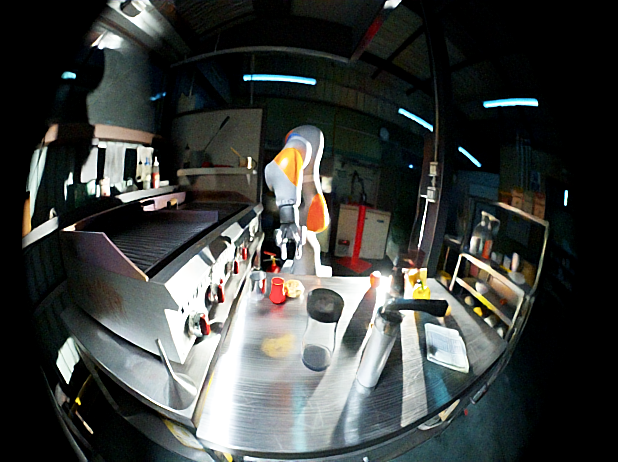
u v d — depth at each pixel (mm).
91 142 336
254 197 1430
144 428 383
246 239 996
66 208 255
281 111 3043
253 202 1368
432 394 297
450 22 639
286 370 386
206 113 1173
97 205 422
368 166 3259
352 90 3017
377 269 2961
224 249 520
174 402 226
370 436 241
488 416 462
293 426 265
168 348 290
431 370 365
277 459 227
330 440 242
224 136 1257
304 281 797
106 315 257
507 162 1199
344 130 3241
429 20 527
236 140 1280
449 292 789
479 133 2571
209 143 1178
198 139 1230
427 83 2220
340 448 228
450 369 349
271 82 2879
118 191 729
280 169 622
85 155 315
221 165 1220
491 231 1780
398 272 618
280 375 371
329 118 3152
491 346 367
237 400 294
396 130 3274
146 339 282
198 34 733
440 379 330
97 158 455
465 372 315
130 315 261
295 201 659
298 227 672
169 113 1083
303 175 976
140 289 246
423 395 302
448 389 293
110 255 217
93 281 224
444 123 793
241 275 774
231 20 759
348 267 2900
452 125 792
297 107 3044
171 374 241
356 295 730
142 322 268
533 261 804
